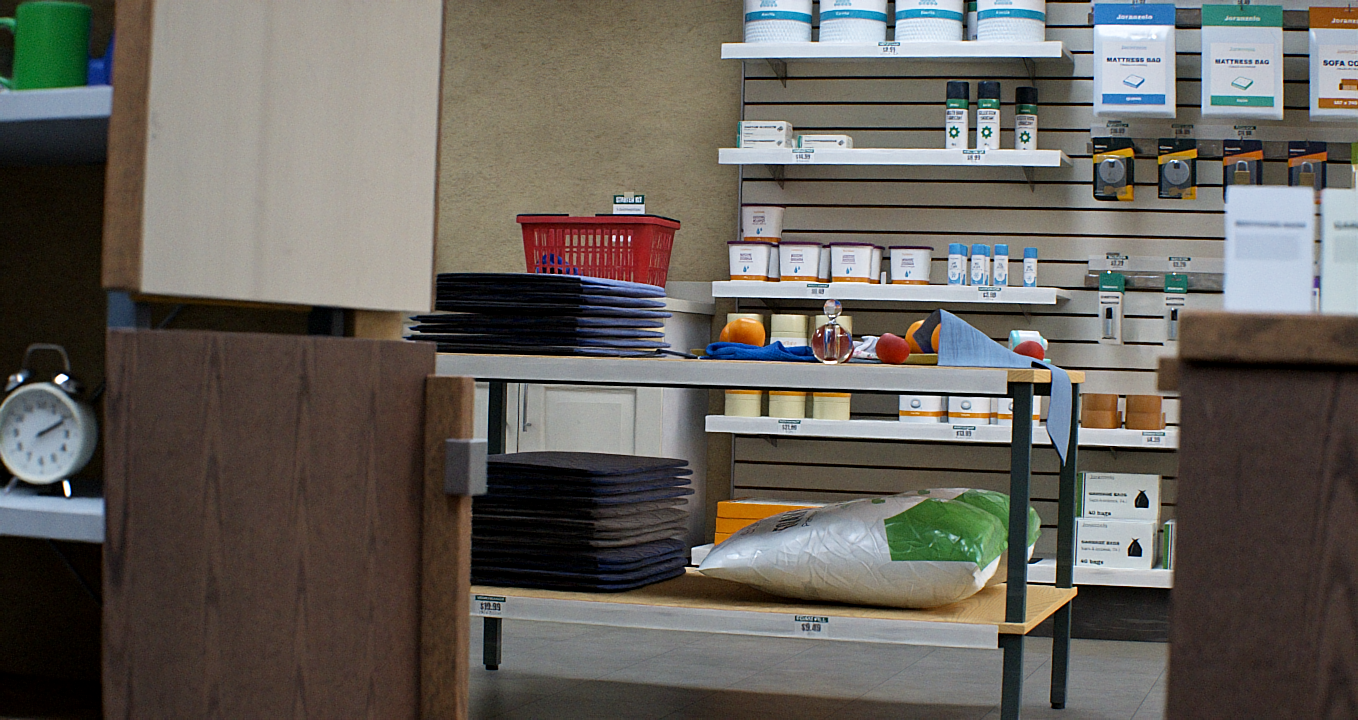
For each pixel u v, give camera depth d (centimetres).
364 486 227.3
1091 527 581.1
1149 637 578.2
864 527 407.2
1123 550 578.2
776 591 415.5
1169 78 593.2
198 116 192.0
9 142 217.8
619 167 664.5
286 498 210.4
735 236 653.5
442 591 241.0
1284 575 154.2
